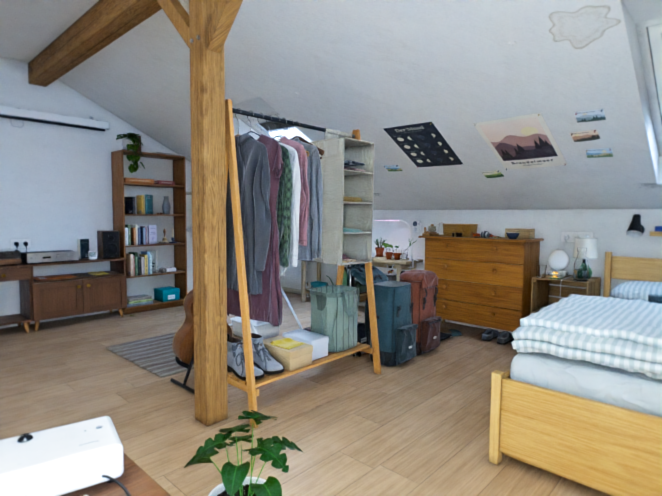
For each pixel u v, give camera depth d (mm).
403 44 2372
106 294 4226
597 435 1577
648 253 3173
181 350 2613
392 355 3007
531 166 3092
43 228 4139
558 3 1874
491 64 2315
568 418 1641
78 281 4034
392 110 2976
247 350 2141
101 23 2781
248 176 2137
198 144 2077
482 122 2800
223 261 2157
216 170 2102
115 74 3701
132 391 2561
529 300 3543
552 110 2503
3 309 3936
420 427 2151
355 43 2477
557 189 3284
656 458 1461
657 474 1461
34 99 4033
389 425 2169
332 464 1826
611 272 3290
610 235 3329
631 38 1987
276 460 1218
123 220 4410
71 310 4004
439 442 2009
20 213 4000
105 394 2516
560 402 1657
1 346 3405
